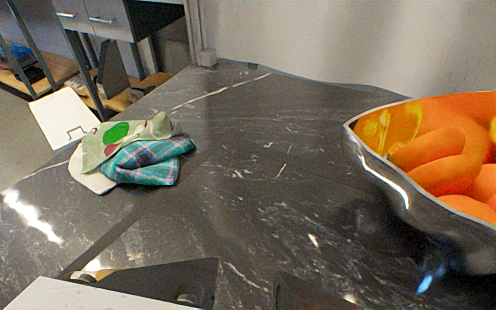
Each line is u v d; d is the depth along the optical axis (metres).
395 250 0.318
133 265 0.362
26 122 2.526
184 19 1.708
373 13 0.433
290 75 0.831
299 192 0.389
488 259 0.225
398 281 0.298
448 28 0.388
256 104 0.527
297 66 0.550
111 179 0.465
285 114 0.496
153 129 0.464
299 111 0.494
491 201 0.293
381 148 0.345
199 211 0.398
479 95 0.303
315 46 0.504
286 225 0.361
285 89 0.541
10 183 2.035
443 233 0.246
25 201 0.471
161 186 0.439
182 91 0.598
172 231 0.385
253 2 0.536
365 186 0.377
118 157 0.421
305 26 0.494
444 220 0.233
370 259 0.317
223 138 0.484
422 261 0.306
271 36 0.552
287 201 0.383
